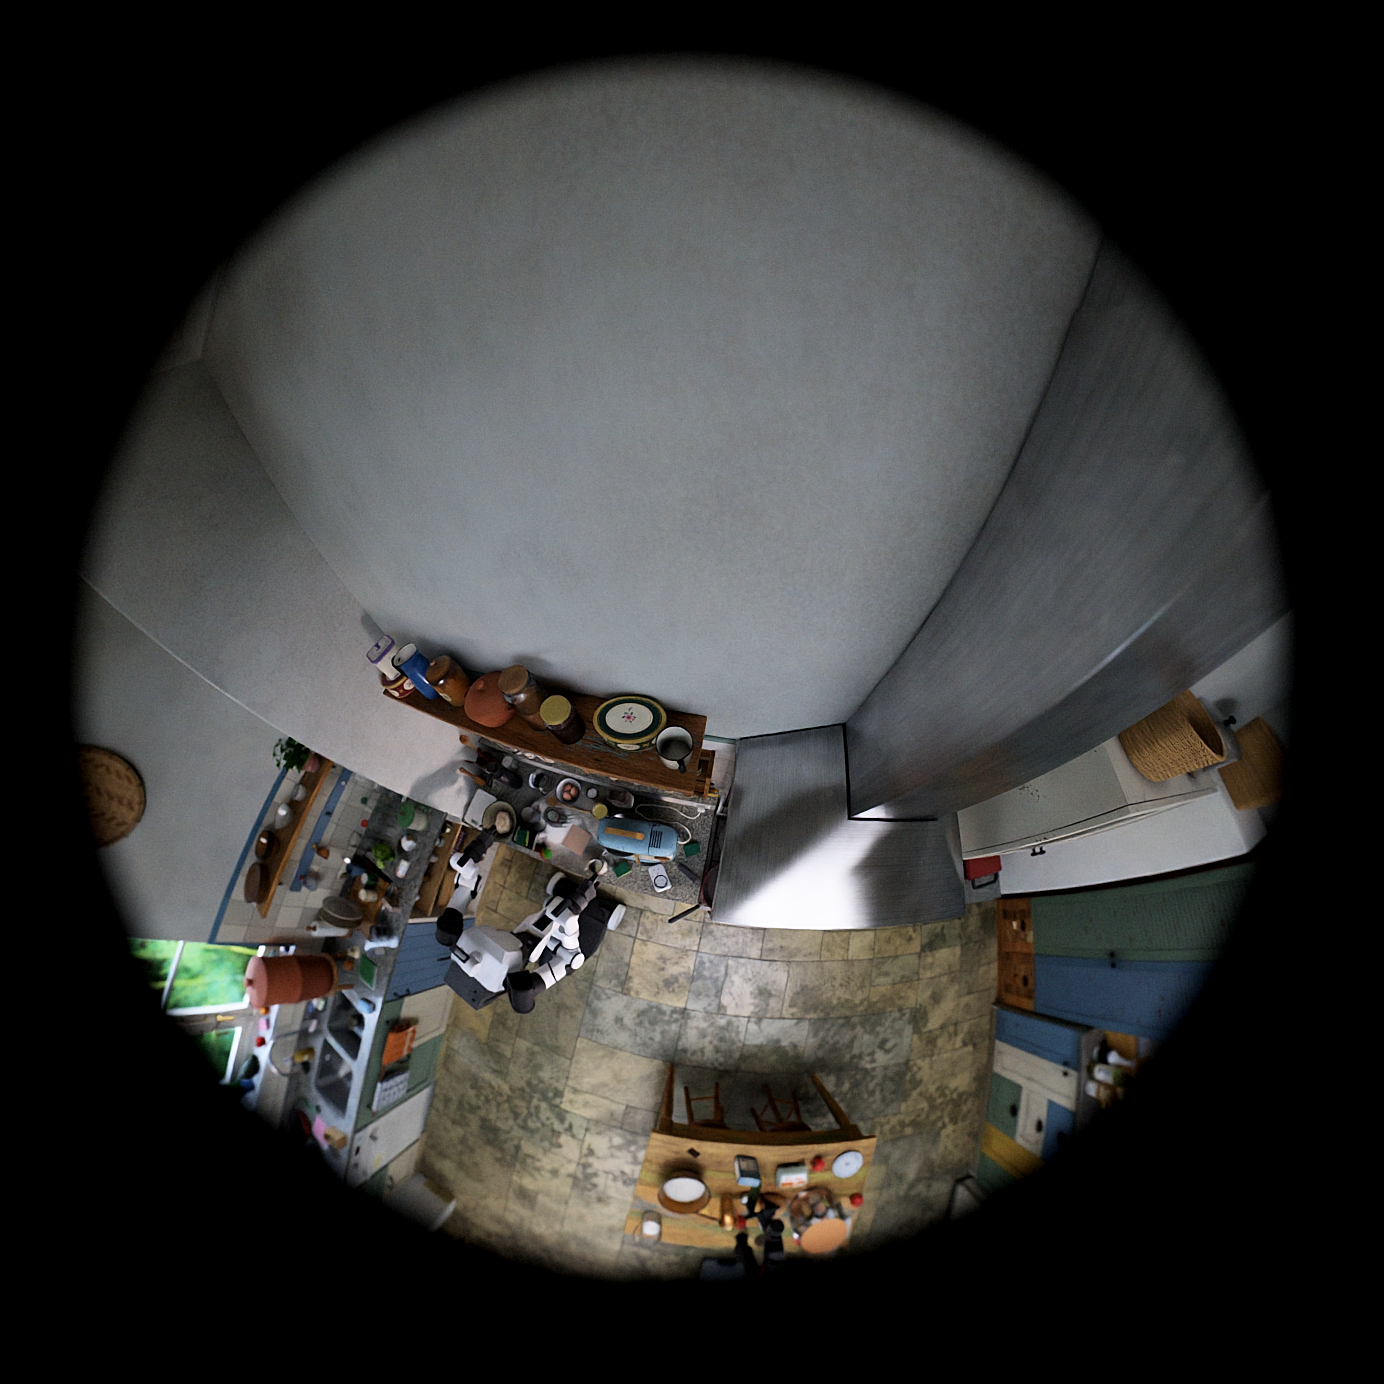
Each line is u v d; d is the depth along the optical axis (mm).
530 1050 936
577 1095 739
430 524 422
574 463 320
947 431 187
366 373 179
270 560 367
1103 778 243
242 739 477
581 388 241
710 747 926
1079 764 314
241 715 482
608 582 478
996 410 144
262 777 553
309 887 619
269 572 372
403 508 393
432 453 306
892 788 403
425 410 248
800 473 283
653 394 242
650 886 1184
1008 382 116
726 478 309
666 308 166
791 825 593
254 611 344
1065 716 150
